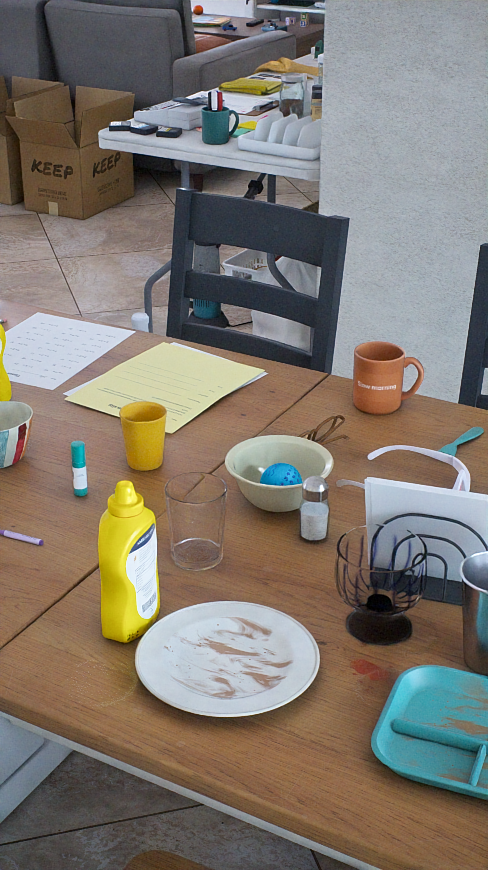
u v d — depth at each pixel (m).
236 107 3.982
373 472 1.813
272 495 1.665
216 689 1.363
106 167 5.405
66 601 1.523
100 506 1.725
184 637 1.439
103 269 4.795
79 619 1.490
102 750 1.314
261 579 1.566
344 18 3.120
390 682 1.386
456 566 1.536
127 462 1.838
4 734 2.158
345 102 3.212
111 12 5.502
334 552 1.622
